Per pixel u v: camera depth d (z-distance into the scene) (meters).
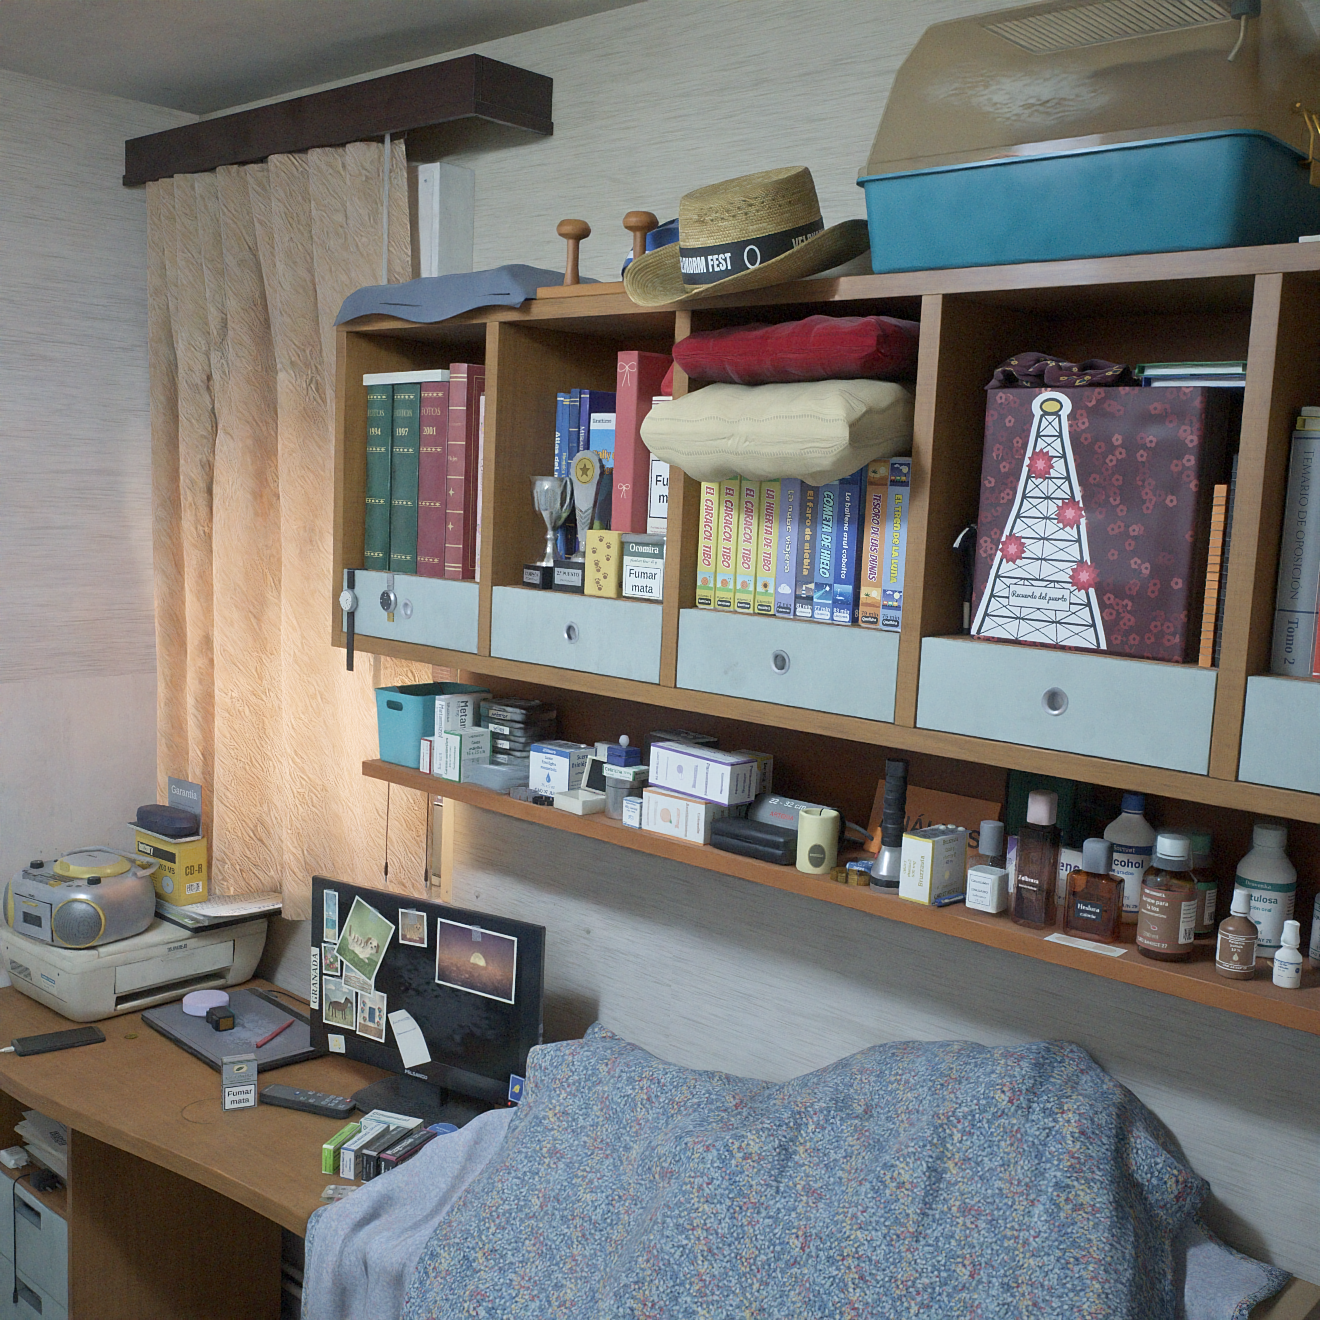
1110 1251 1.581
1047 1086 1.745
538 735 2.417
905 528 1.725
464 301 2.156
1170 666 1.503
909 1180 1.729
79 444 3.030
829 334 1.678
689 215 1.769
